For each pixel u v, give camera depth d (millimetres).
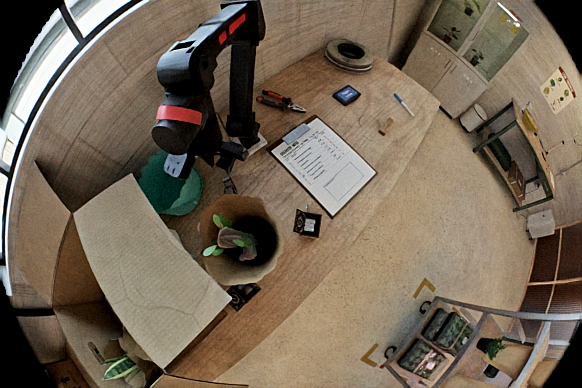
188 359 408
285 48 611
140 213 280
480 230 1442
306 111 646
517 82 798
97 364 141
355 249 1370
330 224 548
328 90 680
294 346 1160
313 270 513
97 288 326
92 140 261
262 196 561
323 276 509
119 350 243
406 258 1360
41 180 117
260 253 444
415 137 645
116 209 257
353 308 1253
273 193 564
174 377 152
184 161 265
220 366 414
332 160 594
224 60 462
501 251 1382
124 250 228
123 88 263
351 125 639
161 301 216
